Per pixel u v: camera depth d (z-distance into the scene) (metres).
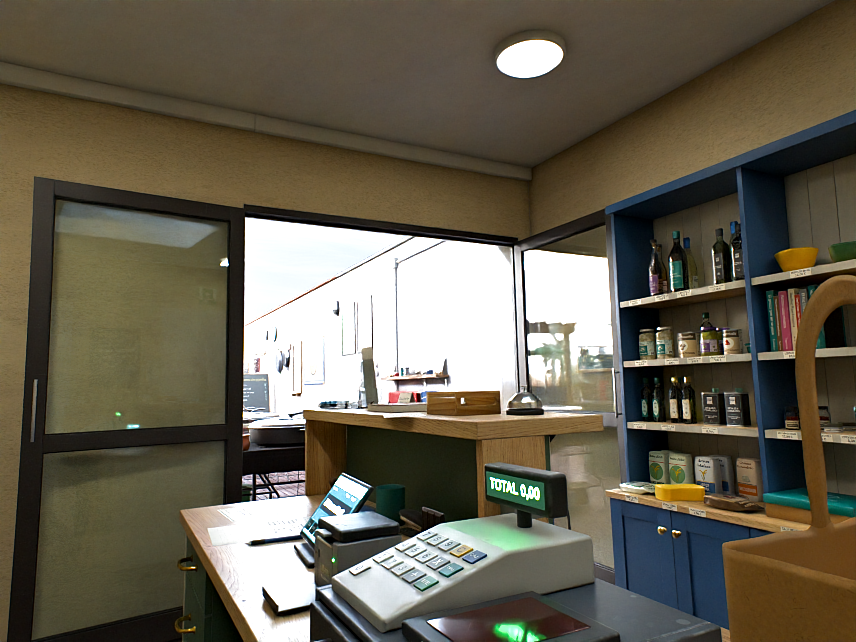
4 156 2.719
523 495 0.834
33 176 2.762
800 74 2.532
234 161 3.200
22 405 2.648
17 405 2.640
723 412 2.587
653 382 3.034
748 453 2.658
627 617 0.679
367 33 2.536
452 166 3.836
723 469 2.650
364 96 3.071
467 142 3.673
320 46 2.624
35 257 2.603
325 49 2.647
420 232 3.712
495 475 0.896
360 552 1.043
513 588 0.730
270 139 3.308
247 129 3.236
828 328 2.221
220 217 3.060
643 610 0.699
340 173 3.486
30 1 2.316
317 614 0.753
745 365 2.681
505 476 0.873
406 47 2.645
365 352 2.100
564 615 0.642
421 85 2.974
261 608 1.023
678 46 2.704
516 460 1.140
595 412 3.309
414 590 0.696
